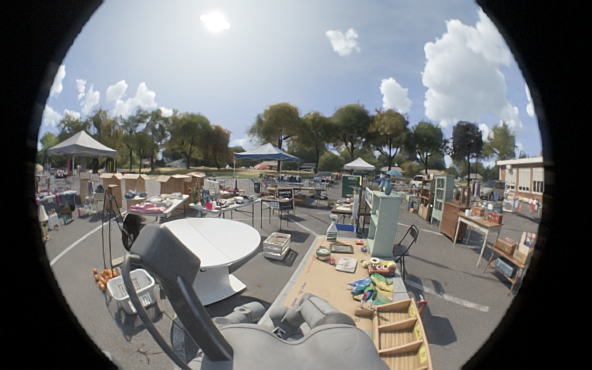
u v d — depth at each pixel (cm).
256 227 399.5
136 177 337.2
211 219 193.9
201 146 3268.1
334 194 1120.5
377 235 115.9
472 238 200.9
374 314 50.7
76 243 75.0
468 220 170.3
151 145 2754.1
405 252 154.0
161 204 204.8
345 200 404.1
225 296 140.5
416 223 403.8
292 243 316.0
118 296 63.8
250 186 1422.1
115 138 2280.6
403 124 2652.6
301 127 3211.0
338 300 69.5
